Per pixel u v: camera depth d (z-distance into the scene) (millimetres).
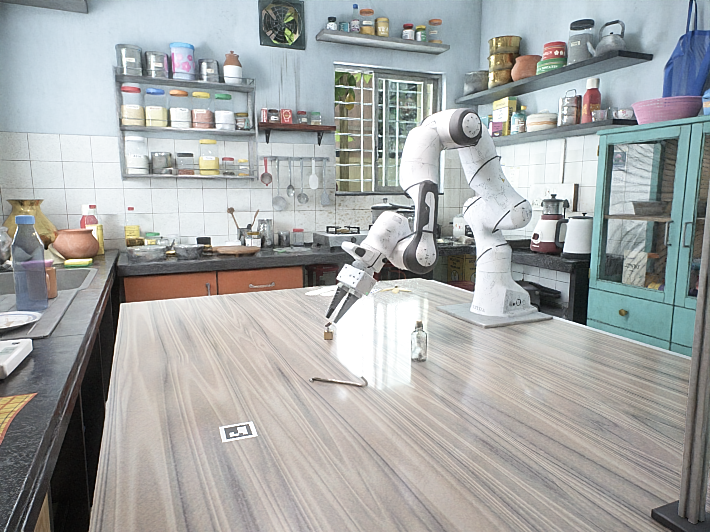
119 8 2864
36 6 2695
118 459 785
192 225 3166
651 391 1041
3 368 913
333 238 3064
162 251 2654
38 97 2773
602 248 2440
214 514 650
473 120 1396
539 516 645
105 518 646
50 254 2528
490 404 976
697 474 607
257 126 3165
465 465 761
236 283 2751
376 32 3393
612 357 1249
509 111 3418
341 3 3355
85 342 1216
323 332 1473
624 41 2714
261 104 3239
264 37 3191
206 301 1896
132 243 2783
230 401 994
